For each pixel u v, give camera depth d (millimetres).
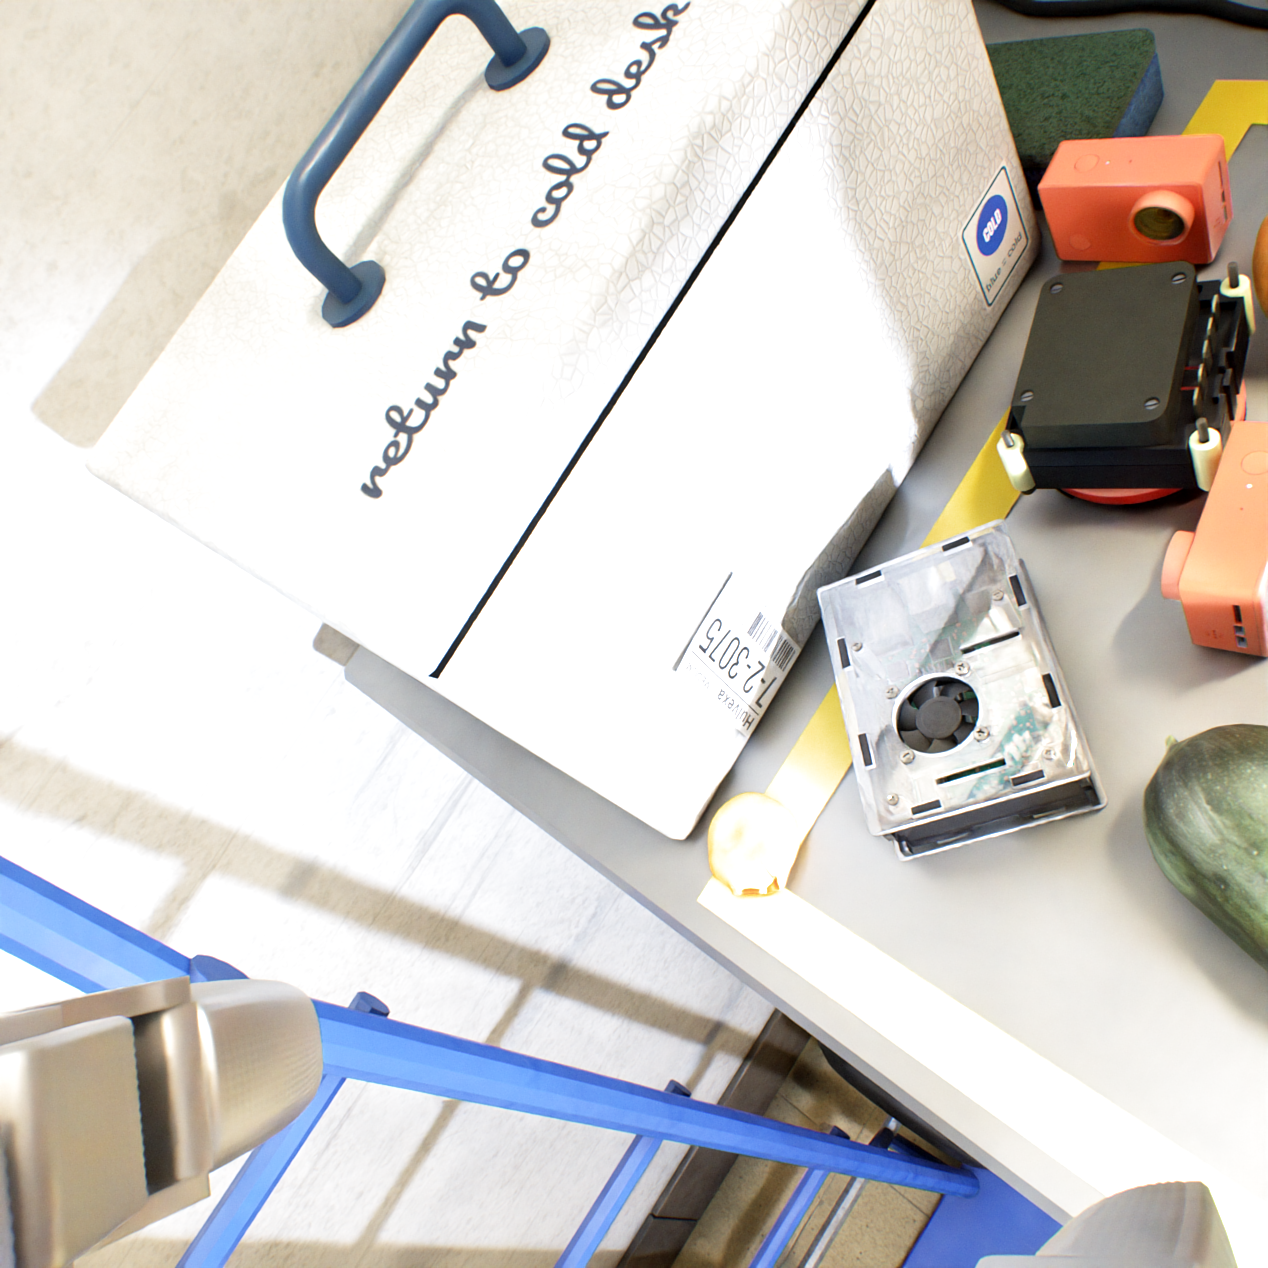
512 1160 929
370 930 719
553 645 323
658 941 960
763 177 322
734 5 315
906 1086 333
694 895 400
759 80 306
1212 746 285
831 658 376
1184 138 383
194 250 493
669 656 363
